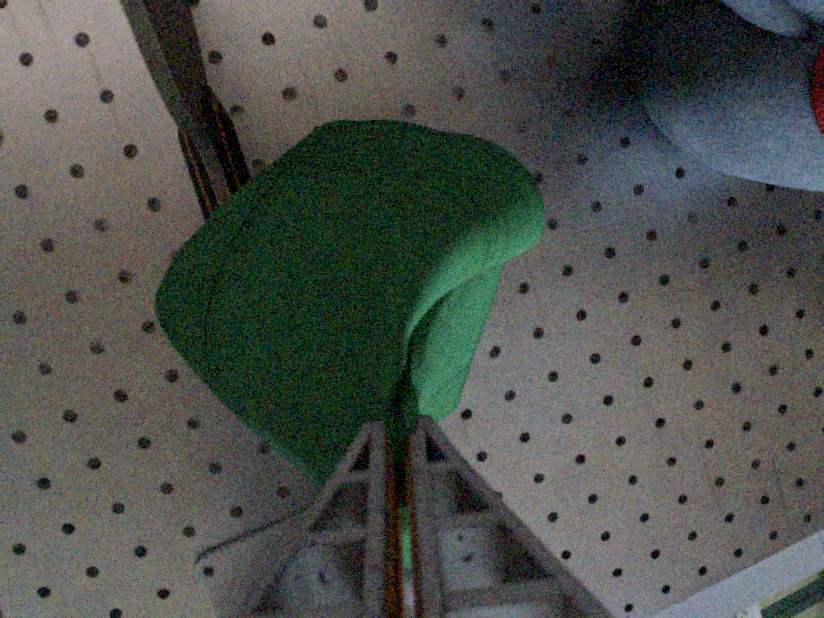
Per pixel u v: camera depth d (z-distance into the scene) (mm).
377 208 147
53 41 264
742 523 367
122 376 290
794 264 346
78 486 294
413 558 77
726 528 365
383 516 85
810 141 227
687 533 360
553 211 316
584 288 326
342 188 168
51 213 274
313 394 140
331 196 168
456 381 272
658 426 349
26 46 263
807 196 342
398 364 112
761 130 238
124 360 290
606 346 333
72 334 284
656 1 308
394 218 139
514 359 324
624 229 325
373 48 289
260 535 308
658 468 350
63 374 285
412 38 291
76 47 266
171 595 310
